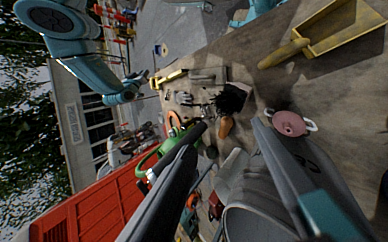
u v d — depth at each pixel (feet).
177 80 2.213
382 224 0.662
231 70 1.280
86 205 5.232
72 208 4.940
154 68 9.547
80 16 0.766
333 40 0.693
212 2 0.768
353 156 0.711
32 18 0.640
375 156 0.649
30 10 0.625
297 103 0.884
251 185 0.544
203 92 1.693
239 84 1.048
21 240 3.924
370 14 0.585
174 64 2.207
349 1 0.626
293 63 0.865
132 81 1.359
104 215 5.390
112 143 17.765
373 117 0.635
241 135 1.310
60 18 0.697
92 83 0.965
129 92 1.230
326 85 0.754
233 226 0.631
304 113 0.861
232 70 1.271
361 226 0.367
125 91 1.185
